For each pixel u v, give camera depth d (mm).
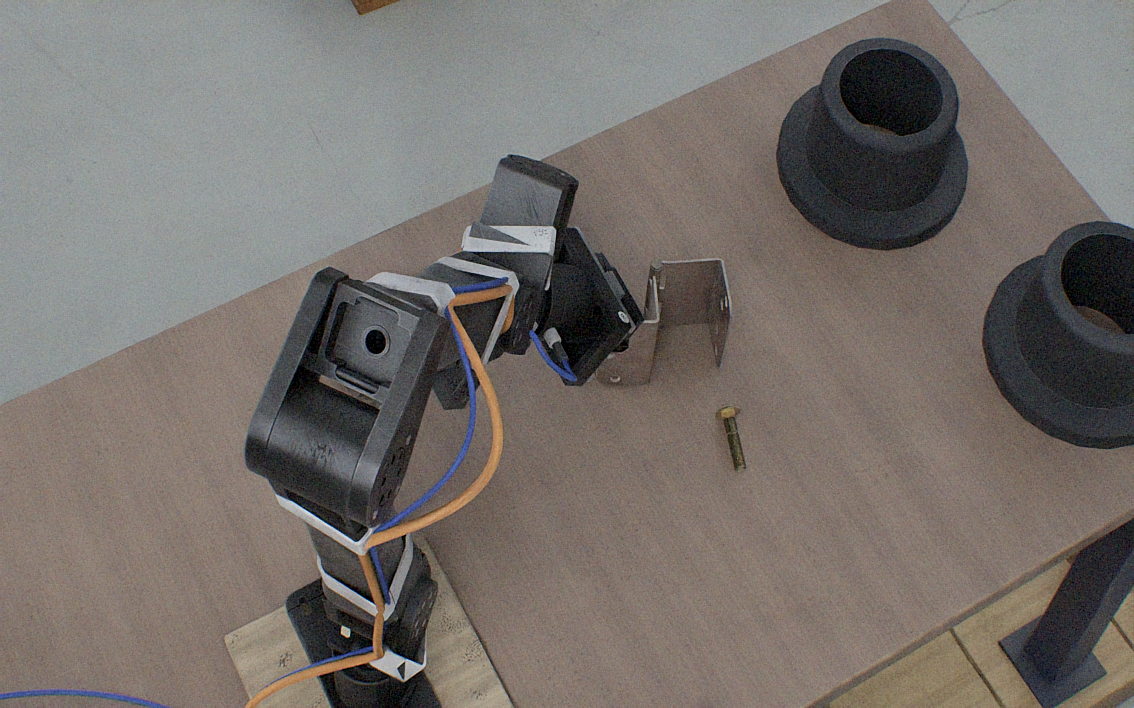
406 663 1290
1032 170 1718
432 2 2622
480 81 2545
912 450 1542
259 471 1054
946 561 1486
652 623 1441
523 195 1313
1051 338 1525
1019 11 2677
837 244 1657
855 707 1948
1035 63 2622
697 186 1685
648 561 1471
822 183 1665
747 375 1574
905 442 1546
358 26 2589
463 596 1445
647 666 1421
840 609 1457
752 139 1720
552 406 1546
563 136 2499
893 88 1693
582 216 1659
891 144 1594
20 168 2417
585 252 1422
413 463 1508
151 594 1431
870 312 1618
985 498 1520
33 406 1518
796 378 1575
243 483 1489
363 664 1324
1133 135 2557
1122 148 2543
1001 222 1682
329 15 2597
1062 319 1504
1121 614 2026
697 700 1408
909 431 1552
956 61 1789
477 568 1459
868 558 1483
